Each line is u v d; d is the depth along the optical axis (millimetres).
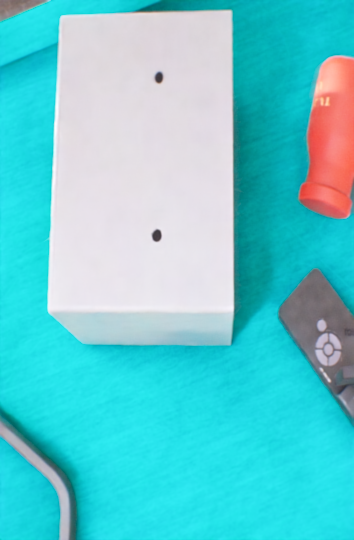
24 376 828
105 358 825
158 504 793
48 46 897
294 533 777
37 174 869
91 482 802
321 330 793
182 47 695
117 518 794
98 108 690
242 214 843
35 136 878
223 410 806
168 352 821
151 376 818
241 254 835
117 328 730
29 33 858
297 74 868
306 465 789
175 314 659
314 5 882
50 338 834
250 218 841
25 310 841
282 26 880
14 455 813
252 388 808
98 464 805
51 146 874
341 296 818
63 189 679
